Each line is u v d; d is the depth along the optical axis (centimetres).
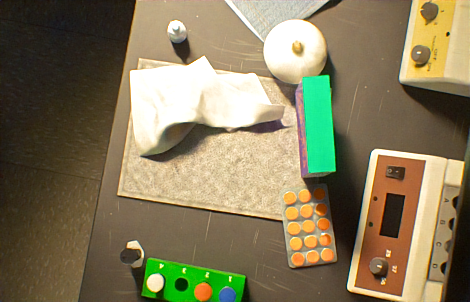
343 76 151.1
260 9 151.3
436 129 150.6
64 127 240.9
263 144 150.0
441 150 150.4
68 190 240.1
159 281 137.1
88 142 240.7
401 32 151.5
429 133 150.6
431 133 150.6
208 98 148.3
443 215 141.1
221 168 149.8
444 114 150.7
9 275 238.9
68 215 239.7
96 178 240.2
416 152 150.4
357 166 150.3
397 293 141.4
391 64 151.2
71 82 241.6
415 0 148.6
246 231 149.7
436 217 141.1
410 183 142.9
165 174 149.8
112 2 242.7
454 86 142.8
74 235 239.4
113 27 242.3
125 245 149.6
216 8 151.7
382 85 151.0
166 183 149.7
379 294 142.9
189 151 149.9
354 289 145.3
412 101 150.9
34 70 241.7
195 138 150.1
